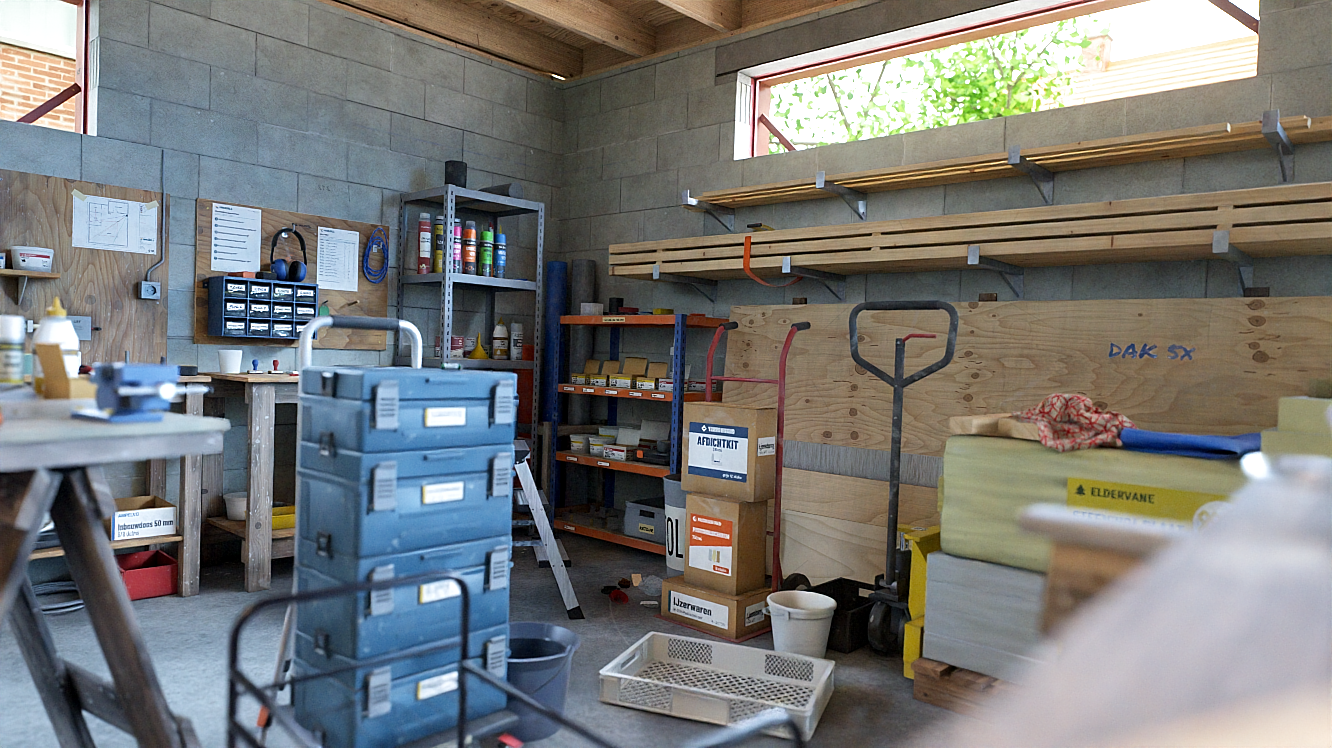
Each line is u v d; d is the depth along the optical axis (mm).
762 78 4416
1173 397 2893
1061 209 2869
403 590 1849
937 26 3680
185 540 3309
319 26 4116
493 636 2032
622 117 4898
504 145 4944
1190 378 2865
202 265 3761
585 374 4519
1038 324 3214
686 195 4082
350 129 4254
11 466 1357
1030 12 3498
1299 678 304
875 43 3902
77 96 3611
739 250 3784
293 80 4036
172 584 3339
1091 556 824
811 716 2291
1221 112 2929
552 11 4306
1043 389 3179
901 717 2432
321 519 1878
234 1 3828
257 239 3927
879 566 3451
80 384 1790
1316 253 2705
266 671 2605
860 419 3676
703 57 4492
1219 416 2799
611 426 4825
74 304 3417
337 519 1829
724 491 3177
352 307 4283
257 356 3969
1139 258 2975
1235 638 347
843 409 3736
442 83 4626
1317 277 2750
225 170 3831
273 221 3979
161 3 3614
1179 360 2891
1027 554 2371
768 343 4039
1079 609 816
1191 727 258
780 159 4159
